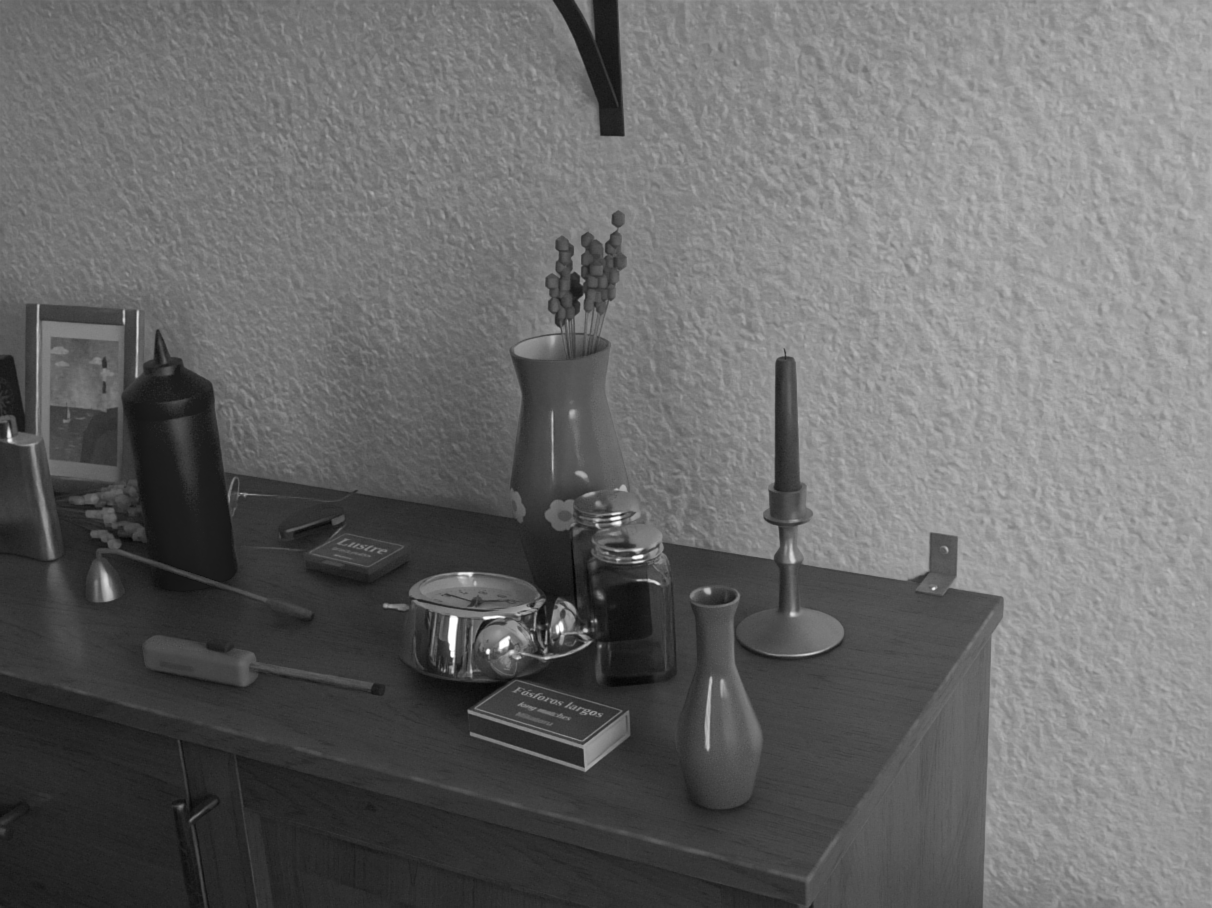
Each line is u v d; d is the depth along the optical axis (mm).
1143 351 1249
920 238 1306
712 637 1025
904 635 1290
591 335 1381
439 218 1531
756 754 1048
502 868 1125
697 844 1025
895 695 1196
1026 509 1339
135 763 1287
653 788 1091
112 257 1760
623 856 1050
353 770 1148
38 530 1521
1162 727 1345
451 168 1505
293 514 1580
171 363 1406
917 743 1164
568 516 1348
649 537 1210
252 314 1688
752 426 1440
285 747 1175
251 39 1569
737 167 1364
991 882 1477
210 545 1441
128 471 1667
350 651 1315
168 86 1640
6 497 1529
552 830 1073
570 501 1345
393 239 1566
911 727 1151
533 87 1434
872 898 1144
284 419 1715
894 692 1201
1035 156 1239
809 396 1402
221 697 1250
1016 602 1372
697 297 1424
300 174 1595
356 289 1609
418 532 1554
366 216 1572
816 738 1143
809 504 1438
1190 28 1156
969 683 1319
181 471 1408
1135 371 1257
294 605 1377
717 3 1324
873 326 1352
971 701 1333
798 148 1331
